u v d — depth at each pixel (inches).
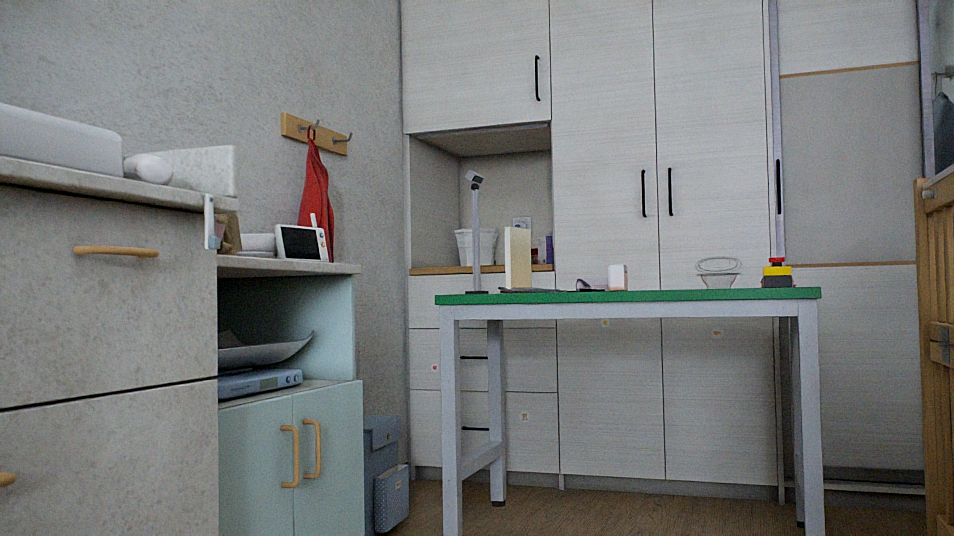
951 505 60.02
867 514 99.76
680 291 82.43
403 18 125.34
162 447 44.72
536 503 108.25
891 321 103.05
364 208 112.90
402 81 126.06
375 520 92.06
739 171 107.84
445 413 90.99
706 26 109.82
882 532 92.19
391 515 93.18
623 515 101.48
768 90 106.81
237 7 86.21
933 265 63.76
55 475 37.89
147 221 44.15
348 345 73.37
